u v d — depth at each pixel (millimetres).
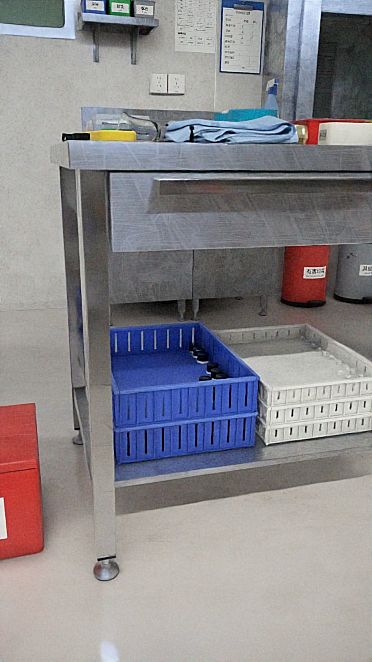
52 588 1023
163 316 2755
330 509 1260
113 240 844
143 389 1038
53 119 2632
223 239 892
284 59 2593
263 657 889
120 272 2478
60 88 2600
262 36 2766
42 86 2577
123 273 2483
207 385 1080
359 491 1330
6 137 2601
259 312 2808
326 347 1449
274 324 2646
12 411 1234
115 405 1040
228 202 875
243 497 1299
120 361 1384
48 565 1079
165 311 2844
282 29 2592
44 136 2644
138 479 1037
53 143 2664
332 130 1137
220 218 880
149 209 844
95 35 2556
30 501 1067
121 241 848
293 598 1007
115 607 982
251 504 1273
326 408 1176
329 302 3061
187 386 1062
